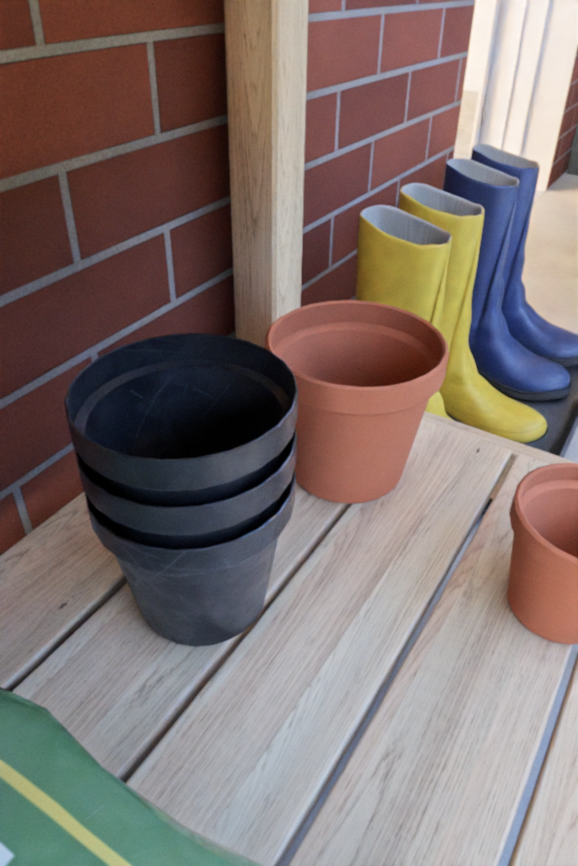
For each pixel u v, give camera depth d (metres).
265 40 0.586
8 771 0.295
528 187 1.151
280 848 0.366
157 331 0.703
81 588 0.515
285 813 0.382
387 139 1.032
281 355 0.583
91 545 0.553
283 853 0.370
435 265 0.836
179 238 0.683
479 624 0.493
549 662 0.466
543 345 1.271
